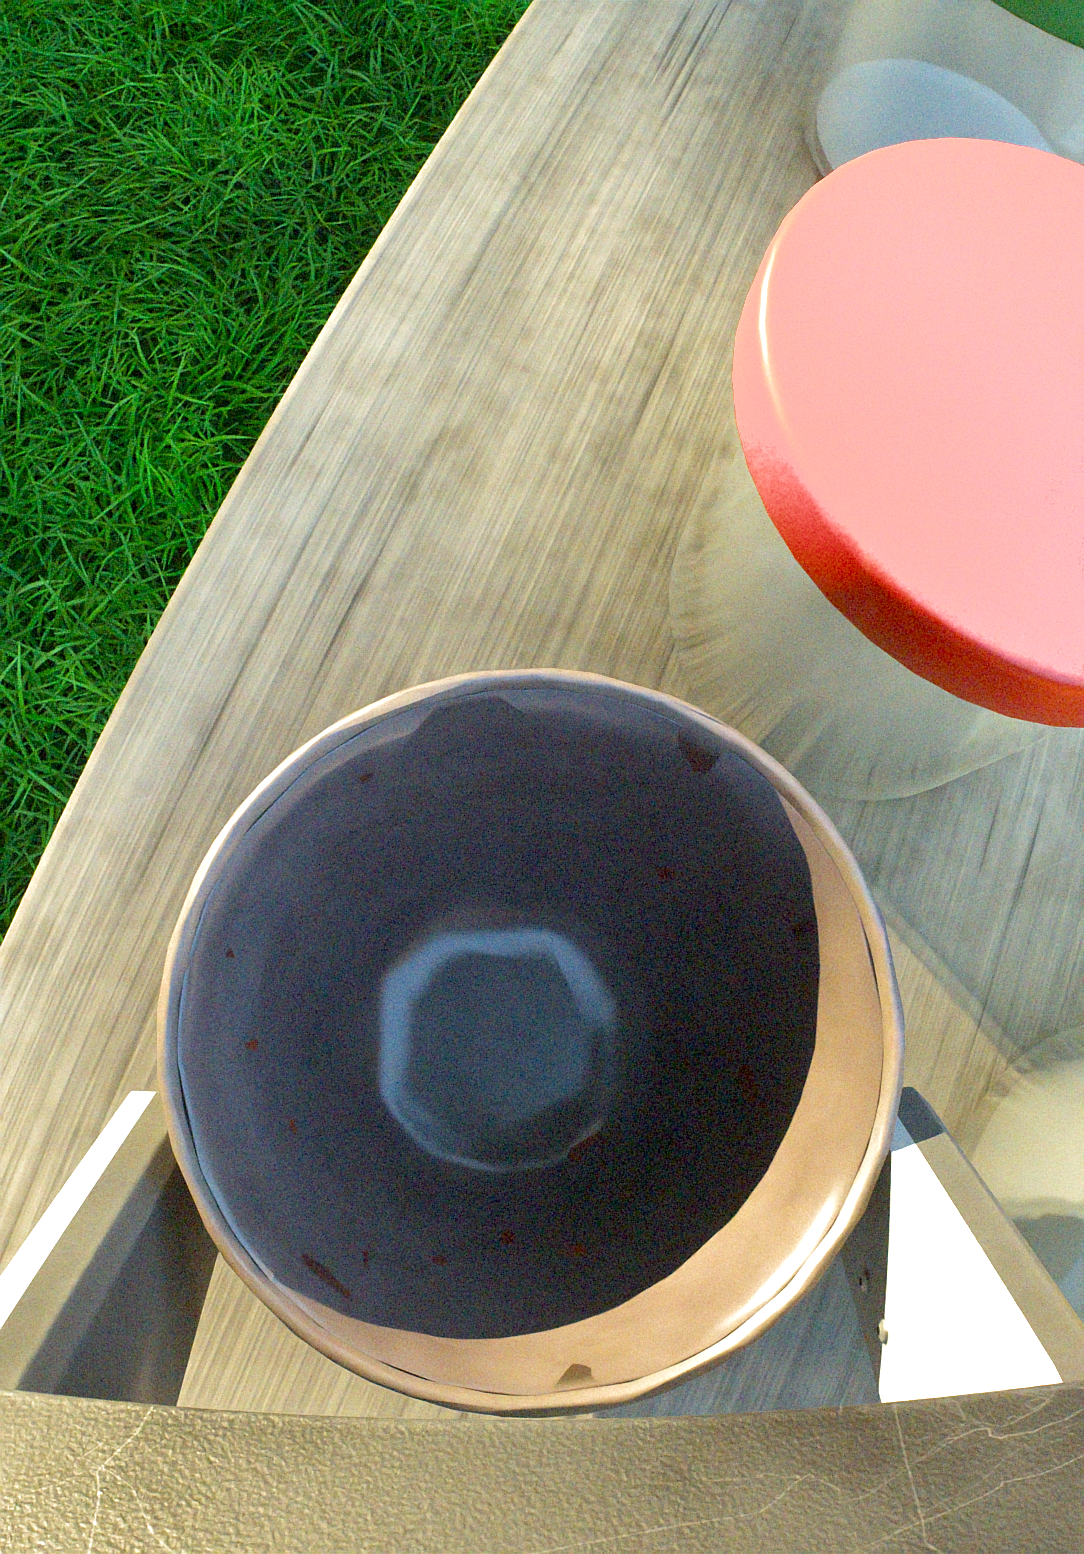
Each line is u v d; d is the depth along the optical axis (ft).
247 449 3.168
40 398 3.226
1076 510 0.378
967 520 0.373
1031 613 0.368
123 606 3.084
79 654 3.062
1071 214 0.413
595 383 0.669
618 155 0.712
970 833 0.627
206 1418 0.198
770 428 0.383
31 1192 0.542
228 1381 0.530
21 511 3.162
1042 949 0.616
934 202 0.406
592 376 0.670
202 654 0.611
